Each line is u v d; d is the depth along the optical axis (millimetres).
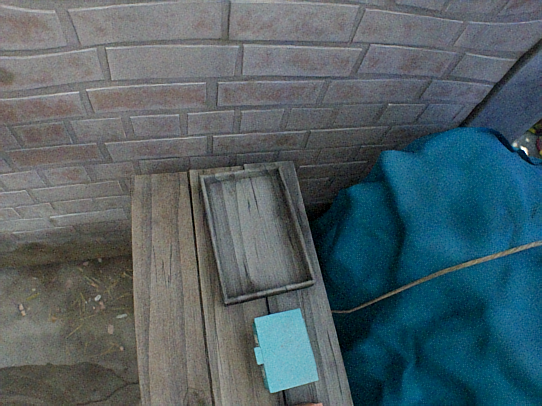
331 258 953
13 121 656
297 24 596
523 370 484
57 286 1356
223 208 810
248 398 652
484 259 598
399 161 733
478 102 896
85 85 628
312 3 562
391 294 804
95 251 1357
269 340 644
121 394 1222
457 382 623
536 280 546
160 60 613
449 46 697
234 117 794
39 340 1251
